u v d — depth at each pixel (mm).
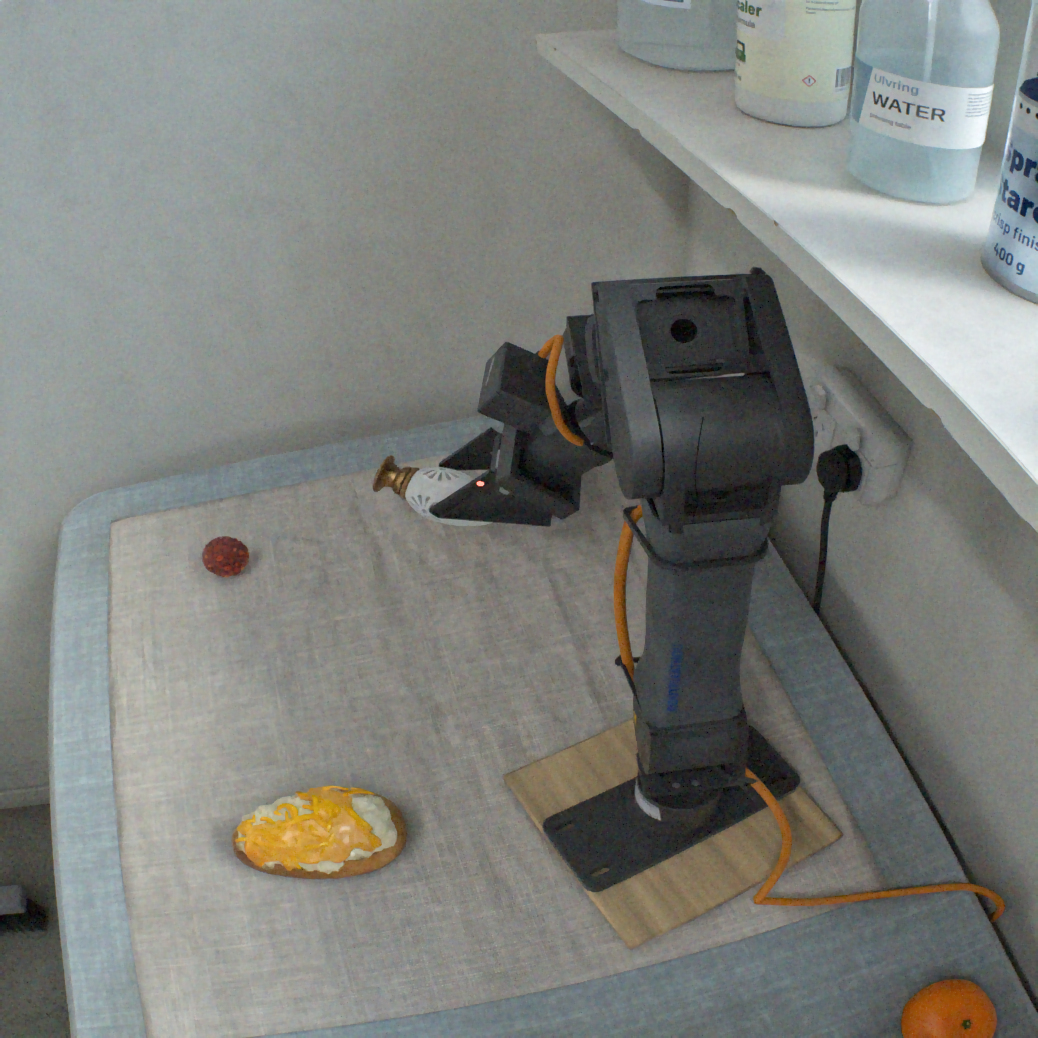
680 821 654
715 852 675
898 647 813
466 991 608
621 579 573
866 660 883
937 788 780
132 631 868
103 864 685
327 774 752
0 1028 1288
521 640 848
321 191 902
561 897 665
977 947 597
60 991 1350
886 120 404
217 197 874
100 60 720
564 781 729
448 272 1017
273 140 843
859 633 887
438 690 812
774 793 699
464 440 1051
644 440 440
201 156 834
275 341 1028
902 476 744
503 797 732
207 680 825
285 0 729
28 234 837
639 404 444
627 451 449
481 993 606
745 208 438
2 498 1083
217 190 868
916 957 599
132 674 830
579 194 978
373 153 883
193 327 984
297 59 781
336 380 1091
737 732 597
